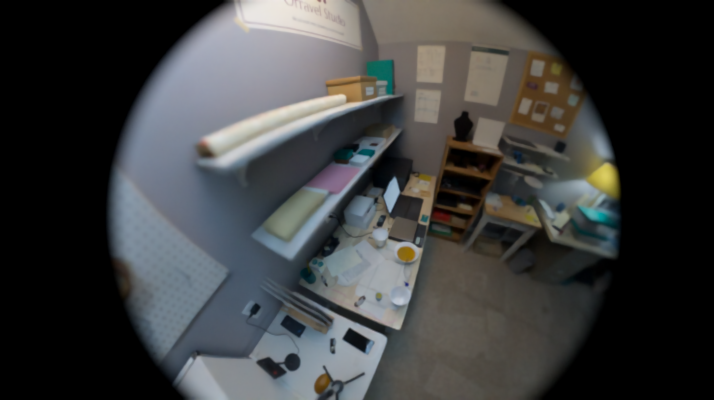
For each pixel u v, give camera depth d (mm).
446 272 1562
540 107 747
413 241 992
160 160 228
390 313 725
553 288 1157
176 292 287
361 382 505
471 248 1730
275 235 521
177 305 287
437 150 1436
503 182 1312
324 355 595
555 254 1038
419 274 1587
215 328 420
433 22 658
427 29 724
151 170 215
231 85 320
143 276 208
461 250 1731
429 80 1027
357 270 915
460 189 1329
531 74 639
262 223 585
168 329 253
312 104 468
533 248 1401
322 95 676
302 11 373
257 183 522
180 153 268
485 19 509
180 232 296
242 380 355
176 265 289
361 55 829
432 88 1068
